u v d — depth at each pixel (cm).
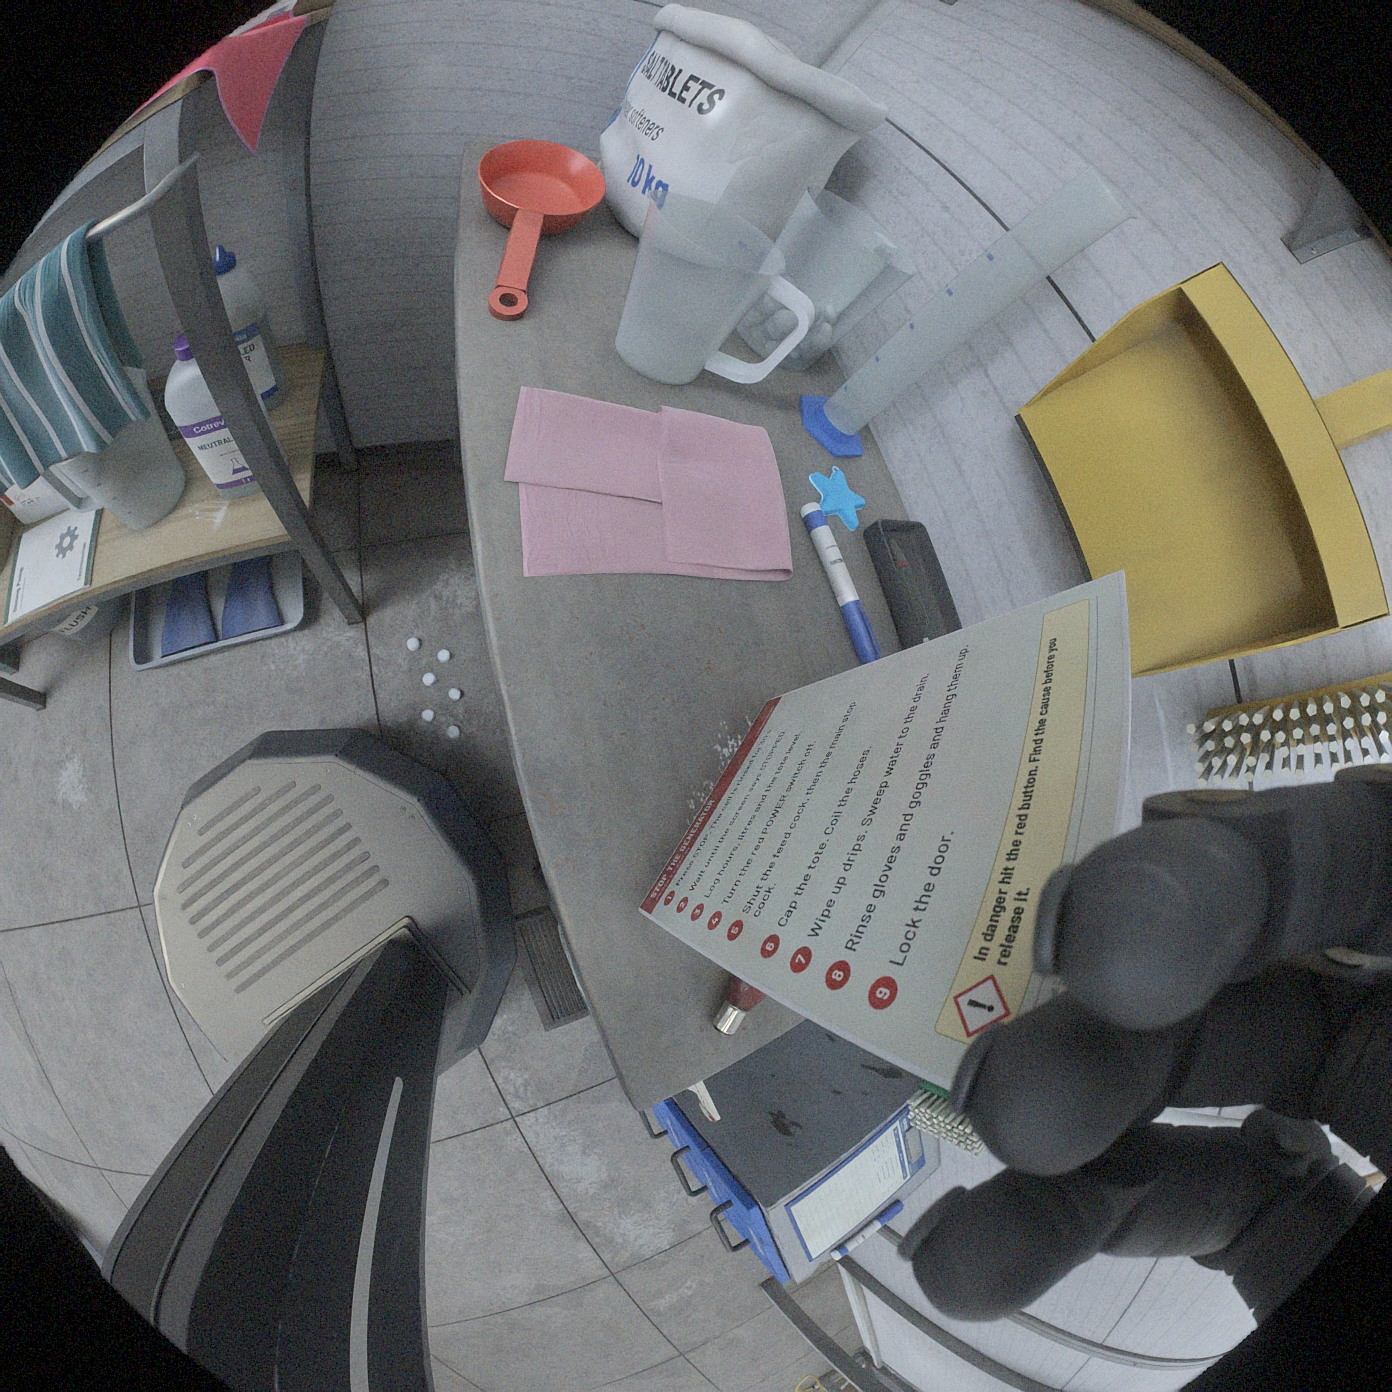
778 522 30.9
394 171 28.1
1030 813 9.5
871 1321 75.9
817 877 14.5
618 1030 21.8
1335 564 10.3
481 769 81.5
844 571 33.3
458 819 59.5
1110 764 8.3
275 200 22.4
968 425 34.1
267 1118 13.6
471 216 26.2
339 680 71.8
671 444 29.1
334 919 45.9
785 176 26.3
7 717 29.9
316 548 49.5
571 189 28.5
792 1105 55.2
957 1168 47.6
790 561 30.8
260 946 40.3
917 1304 55.6
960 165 22.6
